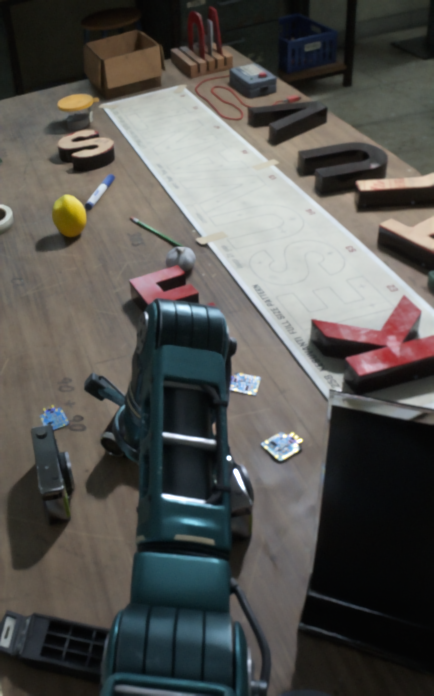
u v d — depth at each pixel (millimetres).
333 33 3519
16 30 3852
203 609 452
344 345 997
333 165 1450
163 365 557
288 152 1552
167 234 1375
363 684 662
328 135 1582
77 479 933
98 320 1195
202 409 550
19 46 3901
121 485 912
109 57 2126
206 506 501
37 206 1570
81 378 1087
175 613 443
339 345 1001
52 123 1947
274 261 1231
